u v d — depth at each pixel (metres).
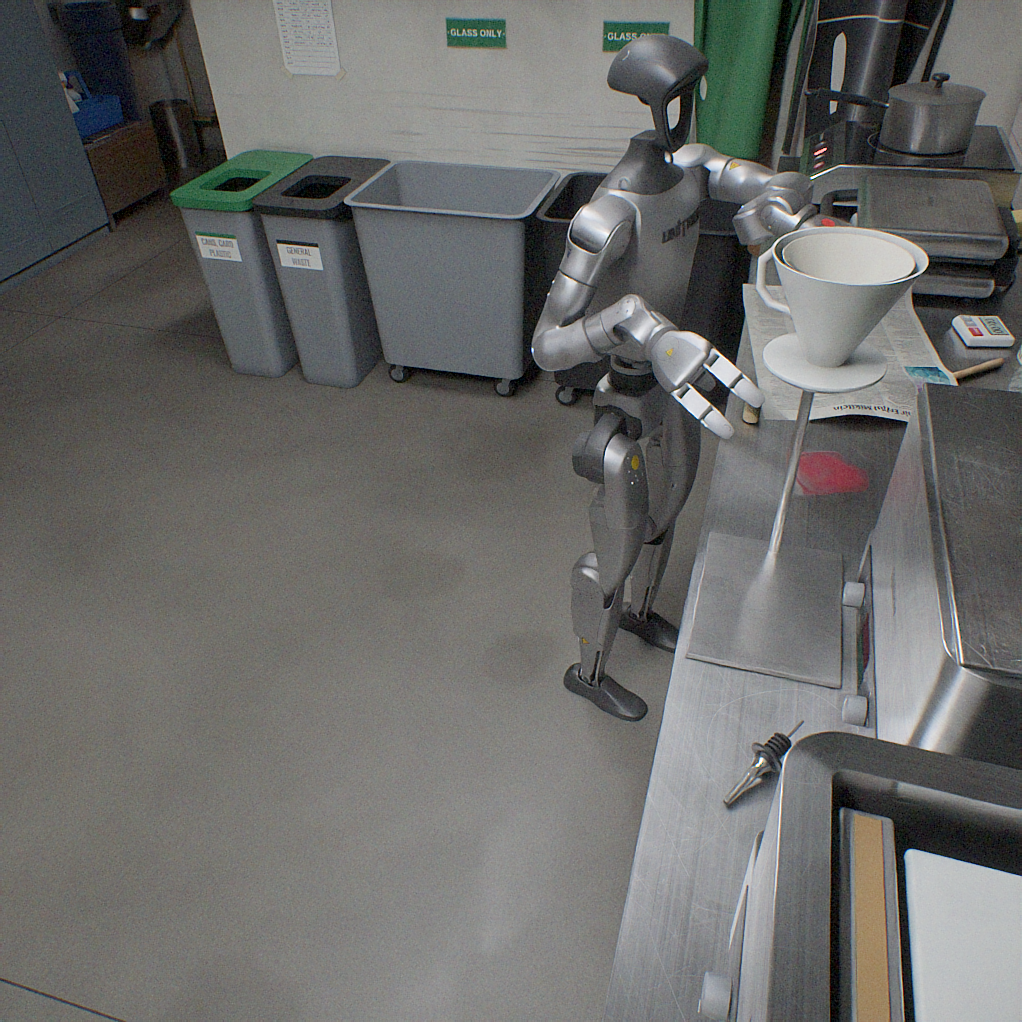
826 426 1.196
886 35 2.251
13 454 2.819
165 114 4.976
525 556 2.350
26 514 2.567
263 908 1.607
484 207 2.958
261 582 2.302
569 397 2.924
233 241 2.823
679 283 1.424
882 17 2.254
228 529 2.482
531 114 2.807
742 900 0.572
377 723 1.927
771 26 2.338
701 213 2.756
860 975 0.406
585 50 2.645
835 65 2.479
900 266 0.680
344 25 2.814
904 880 0.458
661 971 0.640
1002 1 2.287
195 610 2.227
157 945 1.562
